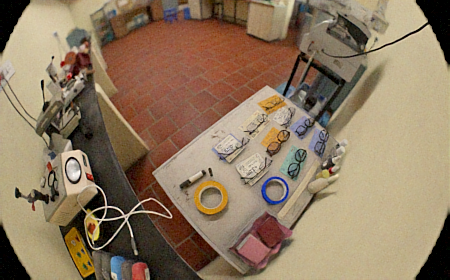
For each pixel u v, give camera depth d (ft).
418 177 0.222
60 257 0.436
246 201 1.543
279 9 5.732
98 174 1.150
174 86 5.551
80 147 1.296
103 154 1.263
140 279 0.606
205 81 5.655
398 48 0.714
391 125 0.730
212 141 1.909
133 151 3.669
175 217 3.276
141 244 0.878
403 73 0.609
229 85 5.526
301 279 0.571
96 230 0.775
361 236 0.449
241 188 1.617
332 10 7.747
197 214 1.470
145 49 7.636
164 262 0.821
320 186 1.341
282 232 1.149
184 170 1.718
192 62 6.412
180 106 5.008
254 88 5.460
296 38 7.998
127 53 7.679
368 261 0.260
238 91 5.360
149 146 4.244
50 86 1.208
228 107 4.965
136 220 0.977
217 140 1.916
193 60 6.505
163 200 3.478
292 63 6.592
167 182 1.640
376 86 1.485
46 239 0.403
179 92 5.362
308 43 2.176
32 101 0.933
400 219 0.234
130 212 0.978
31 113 0.890
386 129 0.805
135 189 3.582
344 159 1.510
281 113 2.140
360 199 0.714
